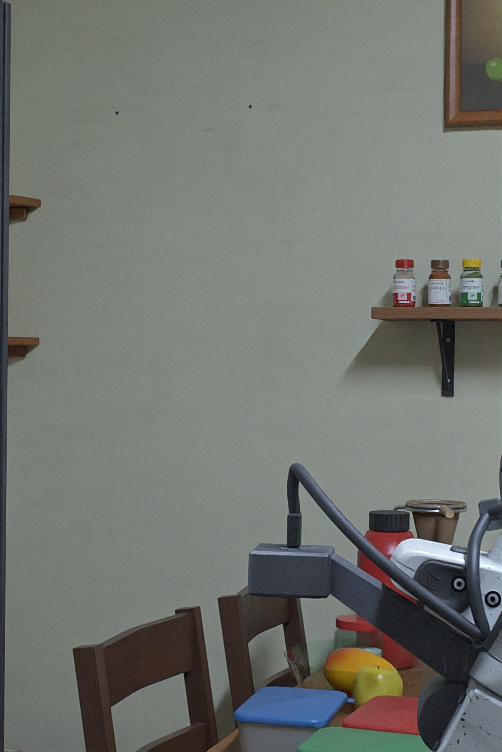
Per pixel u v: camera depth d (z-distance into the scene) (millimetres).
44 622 3167
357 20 2933
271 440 2999
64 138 3143
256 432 3009
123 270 3101
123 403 3104
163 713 3080
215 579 3040
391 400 2918
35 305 3168
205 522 3046
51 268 3155
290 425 2985
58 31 3145
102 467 3120
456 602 722
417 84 2895
